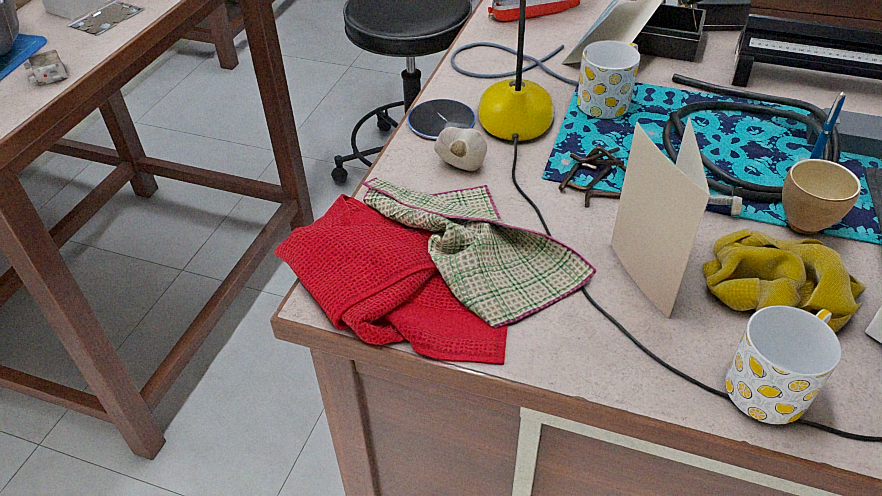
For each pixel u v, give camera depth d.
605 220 0.889
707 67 1.140
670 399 0.702
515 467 0.878
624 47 1.029
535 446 0.828
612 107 1.021
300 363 1.825
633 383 0.716
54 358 1.853
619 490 0.858
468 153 0.938
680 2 1.288
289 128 1.908
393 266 0.798
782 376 0.623
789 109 1.047
